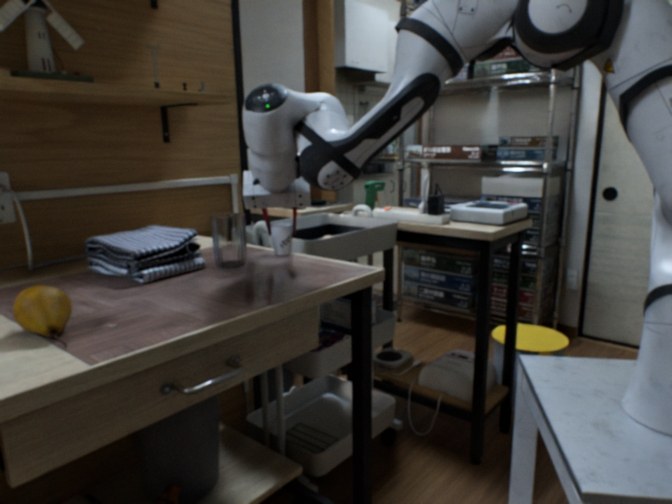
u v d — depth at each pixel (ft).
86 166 3.604
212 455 3.657
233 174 4.603
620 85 2.267
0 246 3.262
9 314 2.389
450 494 4.612
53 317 2.036
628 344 7.755
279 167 2.914
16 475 1.714
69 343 2.028
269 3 11.053
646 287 7.460
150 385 2.062
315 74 10.914
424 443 5.394
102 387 1.906
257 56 11.584
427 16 2.442
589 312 8.038
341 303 5.034
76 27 3.432
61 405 1.798
